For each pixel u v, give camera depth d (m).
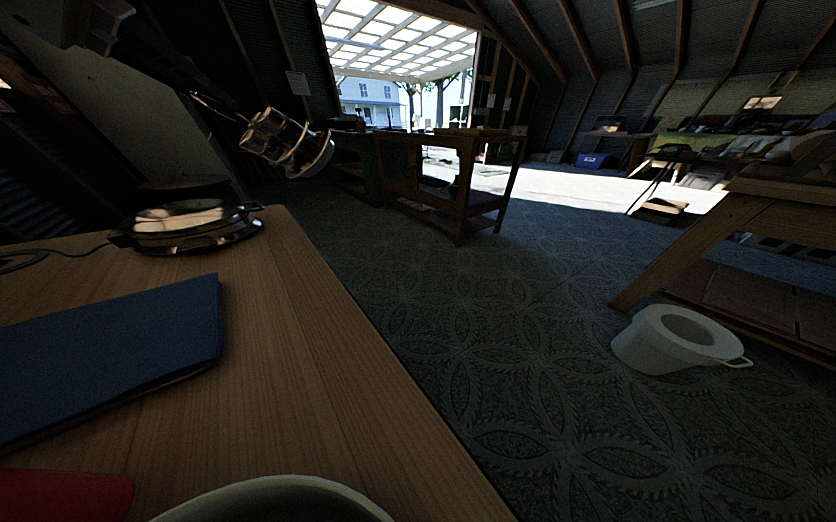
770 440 0.690
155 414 0.211
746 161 1.621
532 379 0.845
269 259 0.446
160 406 0.217
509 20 3.548
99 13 0.159
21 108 1.004
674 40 3.121
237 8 2.247
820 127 2.803
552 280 1.375
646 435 0.698
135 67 0.201
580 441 0.683
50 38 0.174
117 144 1.345
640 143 3.825
